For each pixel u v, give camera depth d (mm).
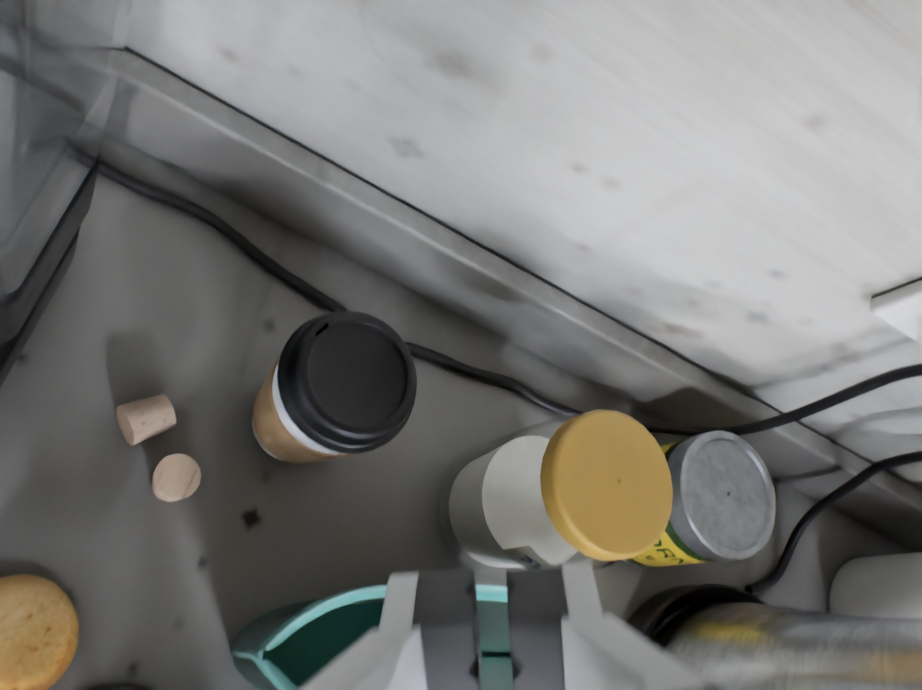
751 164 374
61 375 413
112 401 421
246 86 418
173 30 396
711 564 579
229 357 456
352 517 464
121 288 438
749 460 508
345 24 364
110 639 392
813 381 526
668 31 323
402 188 460
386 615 131
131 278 442
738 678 442
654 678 111
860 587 603
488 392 530
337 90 403
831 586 626
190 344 447
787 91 334
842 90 326
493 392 532
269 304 475
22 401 401
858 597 600
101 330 427
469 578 140
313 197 458
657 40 328
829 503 587
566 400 558
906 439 560
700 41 323
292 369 361
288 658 422
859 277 424
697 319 498
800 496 640
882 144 345
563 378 562
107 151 454
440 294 516
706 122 359
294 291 485
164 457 425
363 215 460
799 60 319
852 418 554
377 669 119
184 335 447
